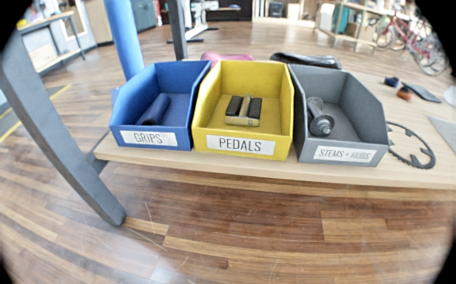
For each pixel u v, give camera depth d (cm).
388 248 38.9
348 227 45.0
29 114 20.9
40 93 22.2
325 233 44.6
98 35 268.2
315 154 30.0
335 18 202.0
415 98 54.3
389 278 33.4
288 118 31.2
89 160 37.1
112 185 58.3
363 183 29.9
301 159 31.3
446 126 40.9
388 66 167.6
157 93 50.9
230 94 50.5
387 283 32.7
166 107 46.6
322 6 332.3
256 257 41.7
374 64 165.6
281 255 41.6
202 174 61.0
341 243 42.1
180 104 47.4
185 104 47.2
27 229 44.2
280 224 47.6
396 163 30.7
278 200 53.0
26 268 35.4
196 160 33.1
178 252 43.0
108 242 44.1
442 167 28.9
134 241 44.7
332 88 43.8
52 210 50.2
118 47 86.6
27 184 58.1
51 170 63.7
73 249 41.7
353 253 39.7
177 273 39.3
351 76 38.6
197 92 35.5
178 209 51.9
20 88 18.6
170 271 39.6
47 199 53.3
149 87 46.1
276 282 37.1
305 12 373.1
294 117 35.6
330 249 41.4
